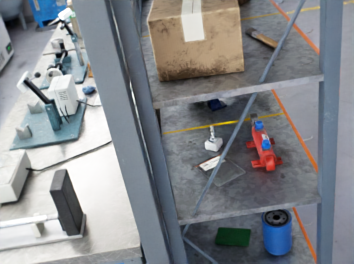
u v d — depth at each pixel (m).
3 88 4.525
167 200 1.090
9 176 1.367
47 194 1.383
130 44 0.871
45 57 2.477
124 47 0.873
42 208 1.328
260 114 1.513
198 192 1.214
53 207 1.323
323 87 0.952
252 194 1.173
